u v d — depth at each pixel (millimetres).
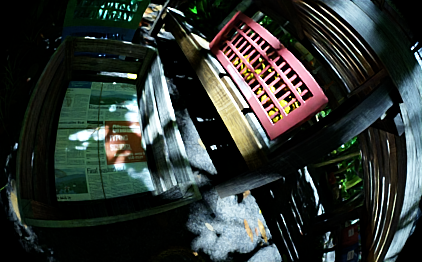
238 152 783
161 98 340
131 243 268
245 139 432
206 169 589
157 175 371
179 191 228
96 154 270
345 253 392
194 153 595
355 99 596
